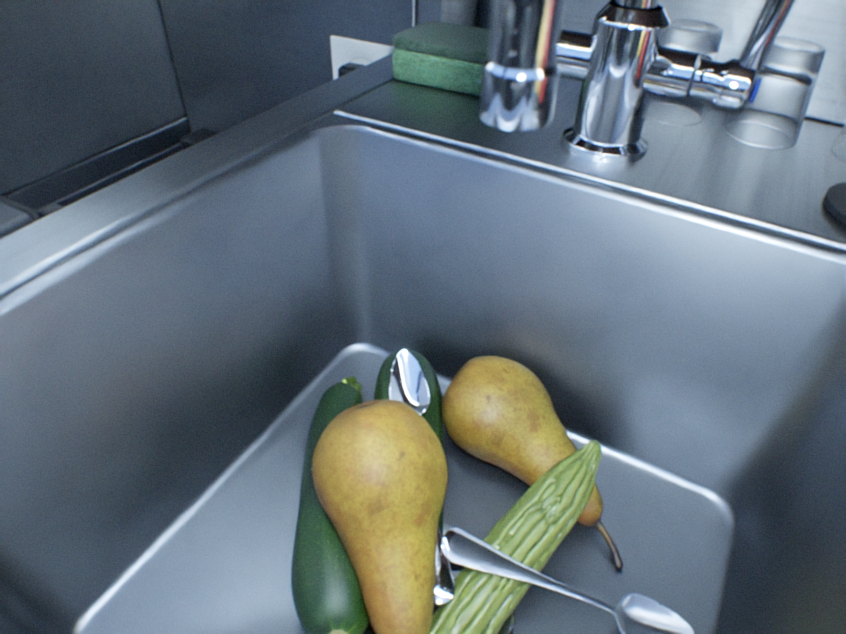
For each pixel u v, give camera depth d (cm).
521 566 30.8
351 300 46.6
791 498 29.6
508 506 38.5
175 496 36.2
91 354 27.2
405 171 37.4
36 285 24.0
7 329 23.2
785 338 30.5
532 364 41.3
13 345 23.6
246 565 34.9
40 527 27.7
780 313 29.9
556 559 35.7
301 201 37.7
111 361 28.4
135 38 65.6
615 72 30.9
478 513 38.0
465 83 41.4
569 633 32.3
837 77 38.2
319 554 30.5
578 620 32.8
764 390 32.9
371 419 28.9
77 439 28.1
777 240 28.1
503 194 34.6
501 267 37.8
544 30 16.8
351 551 28.8
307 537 31.7
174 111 73.9
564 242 34.3
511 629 31.9
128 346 29.1
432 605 28.6
